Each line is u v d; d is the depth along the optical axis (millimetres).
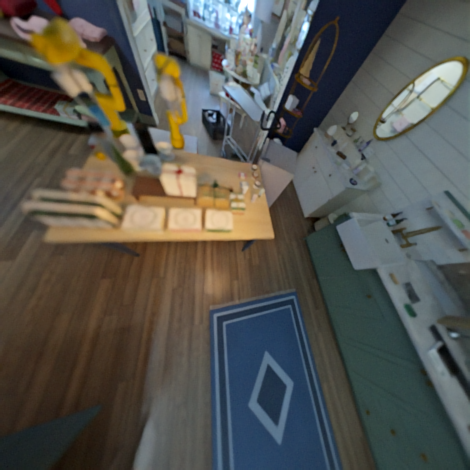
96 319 1106
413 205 1371
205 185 903
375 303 1219
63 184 696
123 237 761
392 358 1104
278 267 1832
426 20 1314
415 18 1385
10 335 946
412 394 1000
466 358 1022
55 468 799
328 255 1700
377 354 1201
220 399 1129
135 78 1734
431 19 1285
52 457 650
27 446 717
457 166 1143
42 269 1132
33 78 1635
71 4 1257
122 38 1454
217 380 1172
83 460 836
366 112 1810
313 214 2270
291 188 2673
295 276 1854
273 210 2261
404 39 1462
